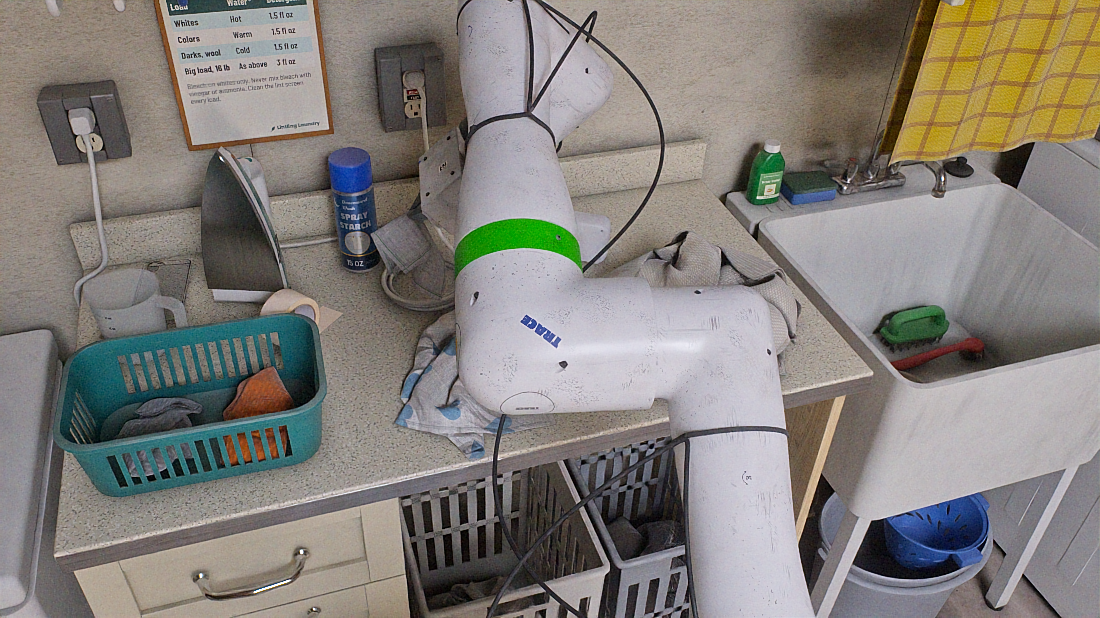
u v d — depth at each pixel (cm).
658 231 161.3
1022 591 211.2
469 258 84.6
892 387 140.5
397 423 121.8
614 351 79.2
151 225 146.1
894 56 177.6
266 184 151.9
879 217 181.6
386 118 145.6
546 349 78.7
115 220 144.7
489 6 100.4
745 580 74.7
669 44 160.2
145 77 135.5
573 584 151.0
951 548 204.2
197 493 112.1
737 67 167.6
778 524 76.9
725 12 159.9
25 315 152.2
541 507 185.4
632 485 205.0
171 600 120.8
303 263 150.5
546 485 180.0
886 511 159.3
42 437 128.4
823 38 169.8
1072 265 173.3
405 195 157.6
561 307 79.9
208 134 142.1
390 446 119.2
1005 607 207.6
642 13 155.0
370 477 114.9
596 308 80.1
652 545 195.0
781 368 131.1
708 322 81.3
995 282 191.7
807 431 150.9
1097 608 193.0
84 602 134.4
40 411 130.3
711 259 138.2
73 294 152.7
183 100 137.8
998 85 138.5
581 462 194.9
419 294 144.9
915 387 137.3
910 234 187.0
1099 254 167.6
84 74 132.5
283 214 152.4
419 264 126.8
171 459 112.3
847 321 149.3
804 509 157.9
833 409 142.8
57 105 128.6
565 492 166.7
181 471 114.4
